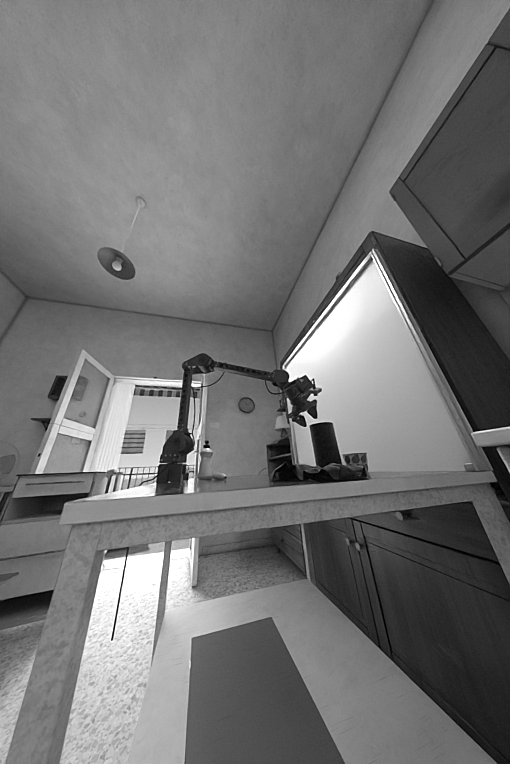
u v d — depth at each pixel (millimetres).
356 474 383
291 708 363
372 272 808
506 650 447
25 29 1085
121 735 630
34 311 2602
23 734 170
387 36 1148
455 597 539
